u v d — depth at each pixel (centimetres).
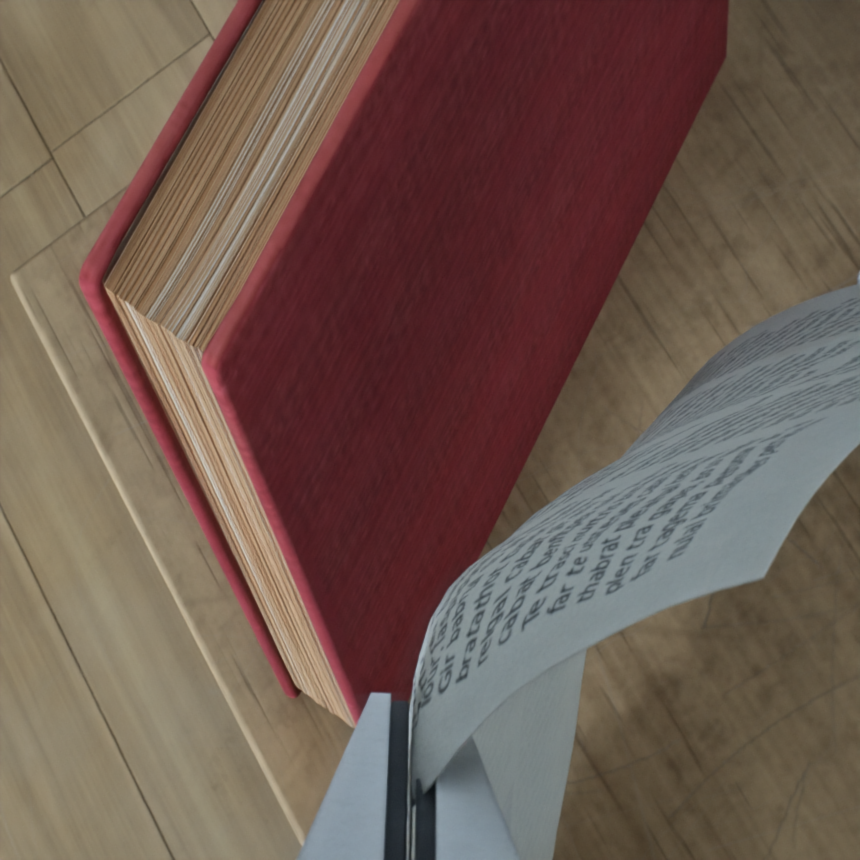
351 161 35.4
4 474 144.8
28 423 145.8
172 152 35.2
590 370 55.5
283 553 40.6
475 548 53.3
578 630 19.3
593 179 50.0
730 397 31.5
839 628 52.5
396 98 36.1
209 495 42.0
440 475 47.7
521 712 41.0
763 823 51.2
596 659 53.0
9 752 138.5
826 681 52.1
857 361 29.8
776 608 52.9
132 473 56.0
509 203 44.6
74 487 143.9
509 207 44.7
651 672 52.7
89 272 34.4
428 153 38.7
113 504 143.2
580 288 52.9
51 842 136.2
